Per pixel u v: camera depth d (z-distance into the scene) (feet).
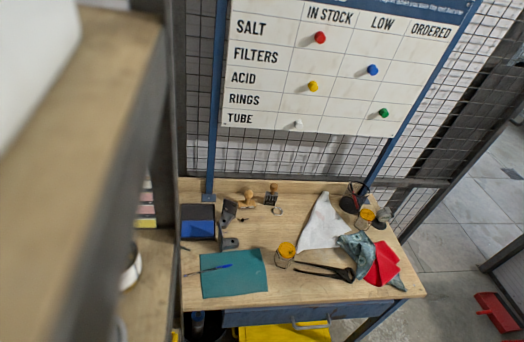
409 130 3.541
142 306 1.281
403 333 5.658
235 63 2.324
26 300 0.254
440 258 7.169
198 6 2.335
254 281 2.707
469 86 3.067
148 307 1.283
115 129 0.443
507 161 11.192
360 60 2.441
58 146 0.397
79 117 0.450
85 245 0.303
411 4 2.181
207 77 2.755
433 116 3.436
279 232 3.169
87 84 0.522
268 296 2.629
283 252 2.741
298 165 3.718
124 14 0.815
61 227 0.310
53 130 0.419
